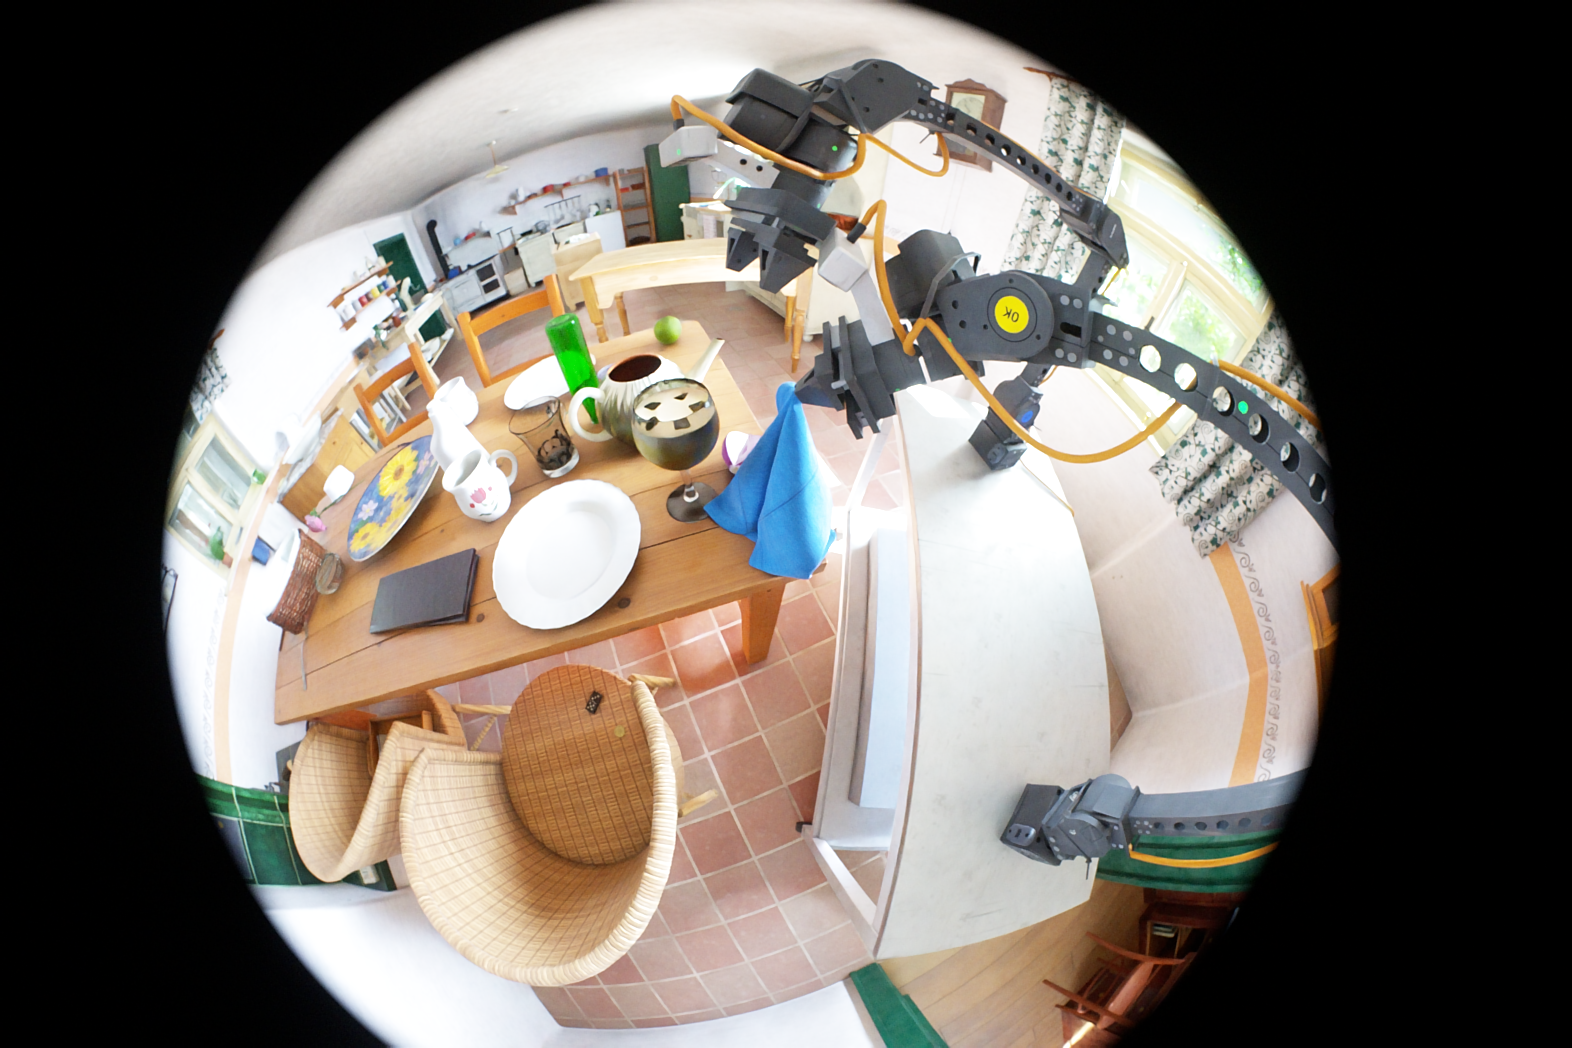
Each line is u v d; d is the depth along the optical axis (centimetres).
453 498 52.1
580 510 49.1
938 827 32.7
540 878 41.6
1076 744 35.4
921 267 16.6
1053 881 25.5
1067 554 51.1
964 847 31.0
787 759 102.0
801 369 195.3
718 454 55.0
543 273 334.1
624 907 29.7
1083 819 18.5
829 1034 37.6
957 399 70.5
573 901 36.6
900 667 84.0
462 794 45.1
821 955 68.9
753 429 57.9
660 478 52.7
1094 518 120.5
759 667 115.5
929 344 20.4
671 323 67.2
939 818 33.3
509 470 54.6
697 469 53.5
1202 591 56.3
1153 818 11.1
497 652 39.6
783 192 15.1
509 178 182.7
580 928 28.2
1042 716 38.2
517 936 23.8
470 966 37.2
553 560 45.5
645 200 320.4
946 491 56.1
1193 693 60.0
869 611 98.2
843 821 75.1
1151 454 76.6
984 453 60.1
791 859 86.9
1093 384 92.5
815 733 105.7
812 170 13.7
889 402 24.8
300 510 86.6
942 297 16.0
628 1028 46.9
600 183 264.1
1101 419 96.7
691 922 75.4
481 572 45.0
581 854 52.7
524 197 220.6
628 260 124.8
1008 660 42.4
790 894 81.0
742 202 17.9
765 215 17.5
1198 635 59.1
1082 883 23.6
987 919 24.9
